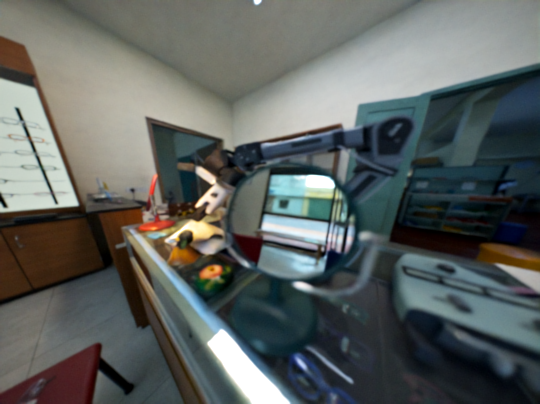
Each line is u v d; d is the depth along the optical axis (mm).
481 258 1229
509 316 159
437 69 1066
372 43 1247
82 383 363
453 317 158
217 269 267
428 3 1030
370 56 1271
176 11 1119
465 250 1730
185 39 1341
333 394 220
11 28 948
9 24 941
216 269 266
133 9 1108
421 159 2808
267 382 151
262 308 201
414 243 1921
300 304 211
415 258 285
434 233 2294
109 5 1083
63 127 1170
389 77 1226
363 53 1295
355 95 1392
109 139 1383
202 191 3348
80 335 761
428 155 3357
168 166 4191
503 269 317
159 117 1665
